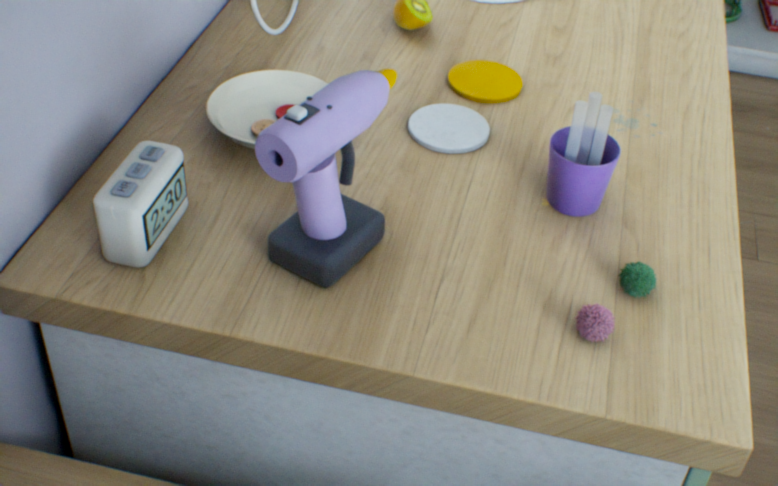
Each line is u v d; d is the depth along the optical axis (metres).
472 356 0.709
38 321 0.747
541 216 0.844
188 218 0.806
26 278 0.737
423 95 0.983
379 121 0.940
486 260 0.793
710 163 0.927
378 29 1.084
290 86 0.949
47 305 0.732
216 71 0.989
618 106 0.995
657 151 0.936
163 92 0.951
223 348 0.719
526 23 1.122
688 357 0.725
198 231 0.794
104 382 0.812
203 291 0.740
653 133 0.960
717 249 0.827
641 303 0.767
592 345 0.727
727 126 0.981
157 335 0.726
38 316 0.743
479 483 0.786
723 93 1.031
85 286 0.735
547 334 0.732
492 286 0.769
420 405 0.710
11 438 0.815
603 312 0.722
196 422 0.819
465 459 0.770
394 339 0.716
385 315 0.735
